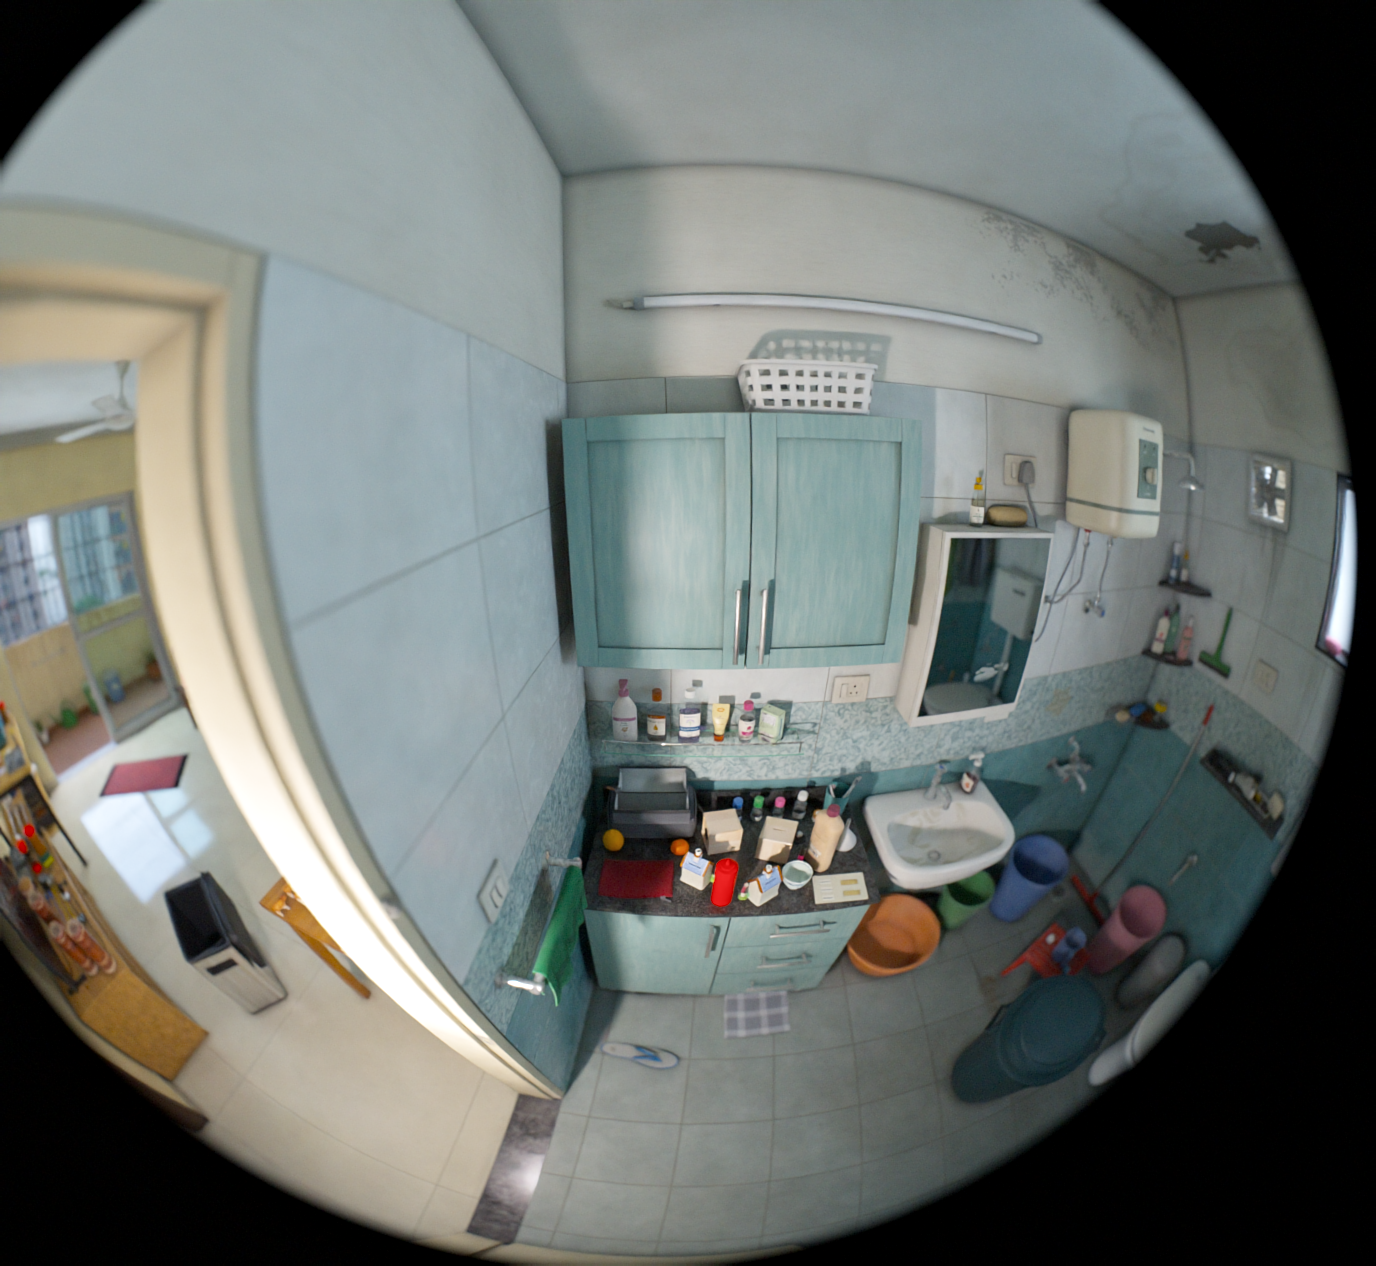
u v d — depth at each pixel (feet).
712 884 3.227
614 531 3.085
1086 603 3.168
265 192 0.632
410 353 1.430
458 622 1.849
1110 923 1.655
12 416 2.479
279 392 0.867
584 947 3.624
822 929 2.756
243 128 0.454
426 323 1.507
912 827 3.652
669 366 3.442
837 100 1.777
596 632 3.246
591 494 3.051
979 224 2.590
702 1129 1.627
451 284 1.670
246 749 0.900
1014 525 3.087
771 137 2.415
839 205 2.854
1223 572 1.847
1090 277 2.361
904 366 3.122
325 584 1.076
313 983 3.024
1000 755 3.713
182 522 0.755
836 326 3.149
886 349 3.118
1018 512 3.046
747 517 2.906
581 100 2.053
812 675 3.830
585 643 3.278
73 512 5.643
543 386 2.966
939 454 3.223
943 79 1.157
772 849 3.375
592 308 3.413
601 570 3.161
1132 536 2.168
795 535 2.908
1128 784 3.017
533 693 2.751
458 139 1.446
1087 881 2.975
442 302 1.621
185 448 0.708
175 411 0.694
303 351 0.925
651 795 4.196
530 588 2.758
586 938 3.738
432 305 1.550
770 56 1.466
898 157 2.274
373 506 1.294
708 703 4.037
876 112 1.786
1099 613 2.943
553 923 2.132
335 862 1.023
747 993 3.567
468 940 1.528
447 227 1.550
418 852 1.341
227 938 2.349
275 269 0.754
